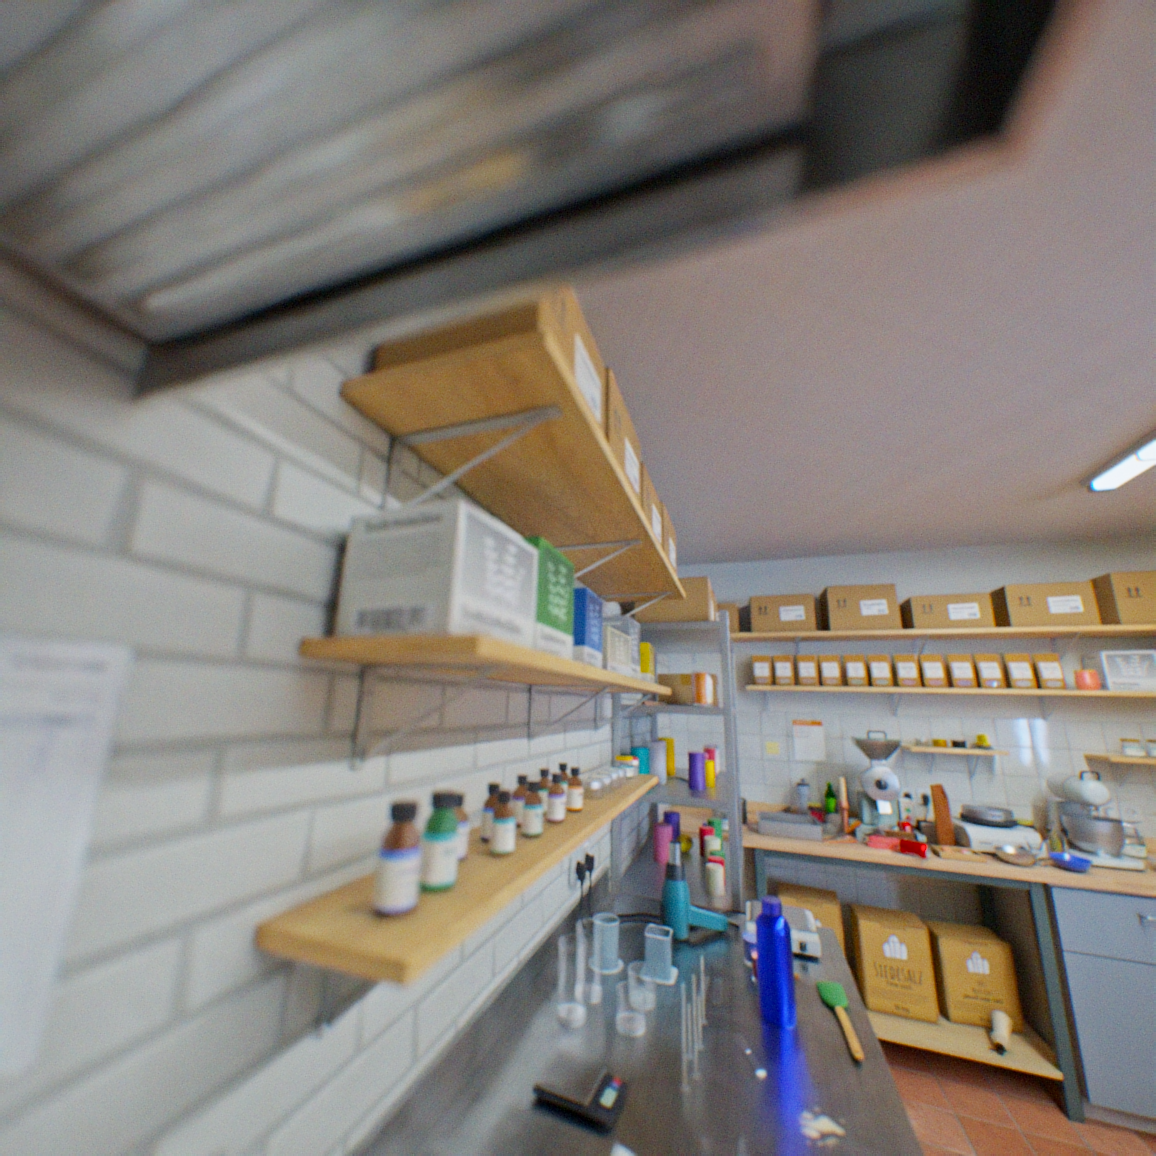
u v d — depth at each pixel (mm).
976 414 1650
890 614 2762
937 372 1454
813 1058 895
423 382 611
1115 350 1346
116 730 399
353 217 295
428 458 803
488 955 930
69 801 365
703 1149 703
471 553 563
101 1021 382
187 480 462
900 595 3003
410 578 555
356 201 289
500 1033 930
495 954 957
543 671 697
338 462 639
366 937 476
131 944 404
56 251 328
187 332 412
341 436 646
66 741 365
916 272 1128
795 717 3049
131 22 212
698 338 1349
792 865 2880
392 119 244
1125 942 1919
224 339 390
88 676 379
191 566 461
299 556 574
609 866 1747
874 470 2050
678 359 1433
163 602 437
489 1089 800
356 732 640
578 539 1174
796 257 1099
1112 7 699
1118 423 1676
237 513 507
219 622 483
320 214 298
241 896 489
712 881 1727
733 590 3355
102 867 386
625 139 254
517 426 702
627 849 2009
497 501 966
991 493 2228
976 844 2267
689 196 265
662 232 265
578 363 733
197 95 237
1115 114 823
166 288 351
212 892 463
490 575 599
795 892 2559
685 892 1355
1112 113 821
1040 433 1748
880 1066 880
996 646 2781
